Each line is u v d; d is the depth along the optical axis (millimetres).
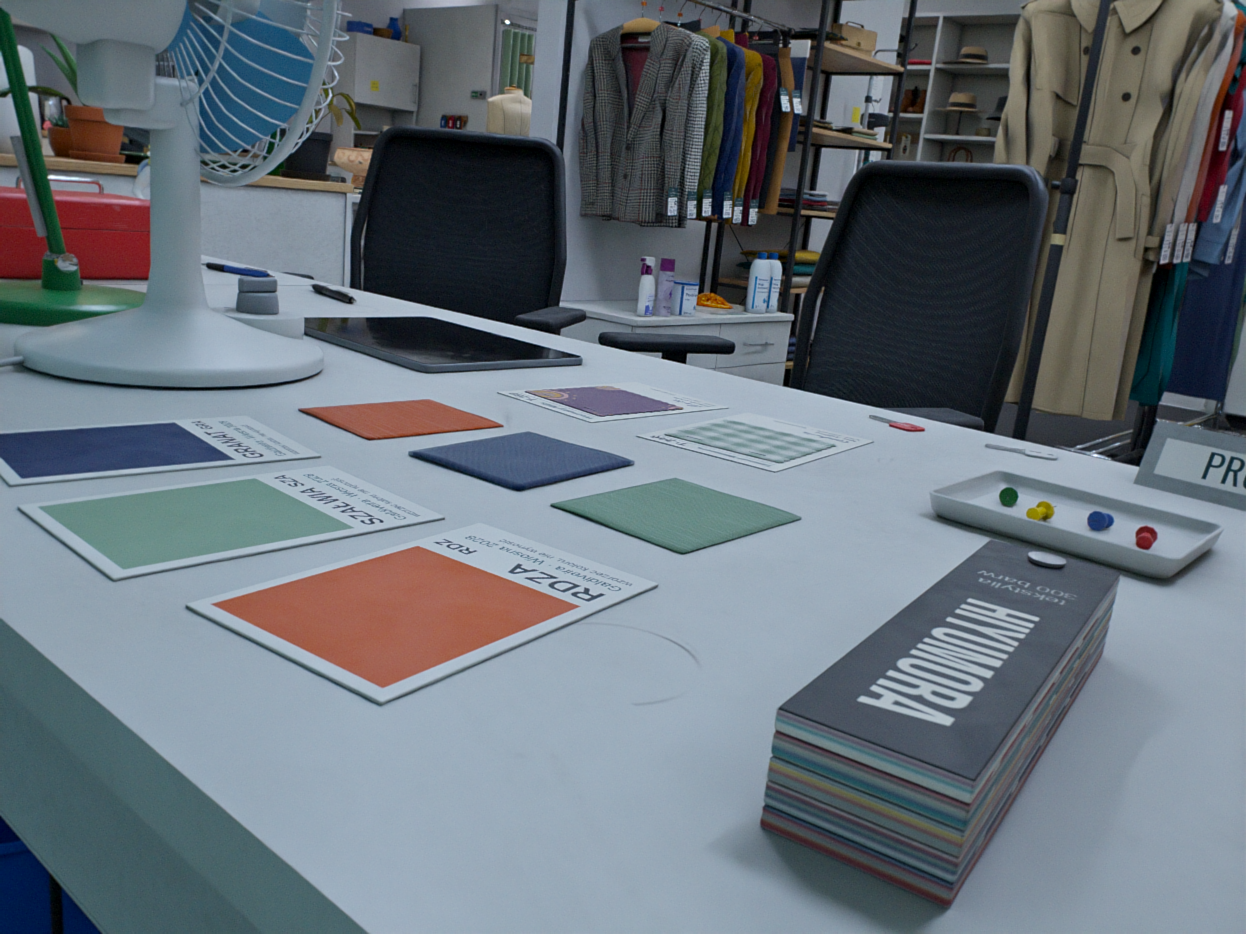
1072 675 348
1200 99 2547
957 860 247
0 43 880
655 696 341
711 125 3815
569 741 308
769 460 669
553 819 270
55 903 864
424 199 2205
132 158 2709
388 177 2211
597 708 330
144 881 388
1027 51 2706
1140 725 356
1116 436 4384
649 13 4192
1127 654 417
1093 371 2677
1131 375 2666
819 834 265
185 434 590
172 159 740
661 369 988
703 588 441
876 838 257
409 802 270
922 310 1585
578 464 607
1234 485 678
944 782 245
